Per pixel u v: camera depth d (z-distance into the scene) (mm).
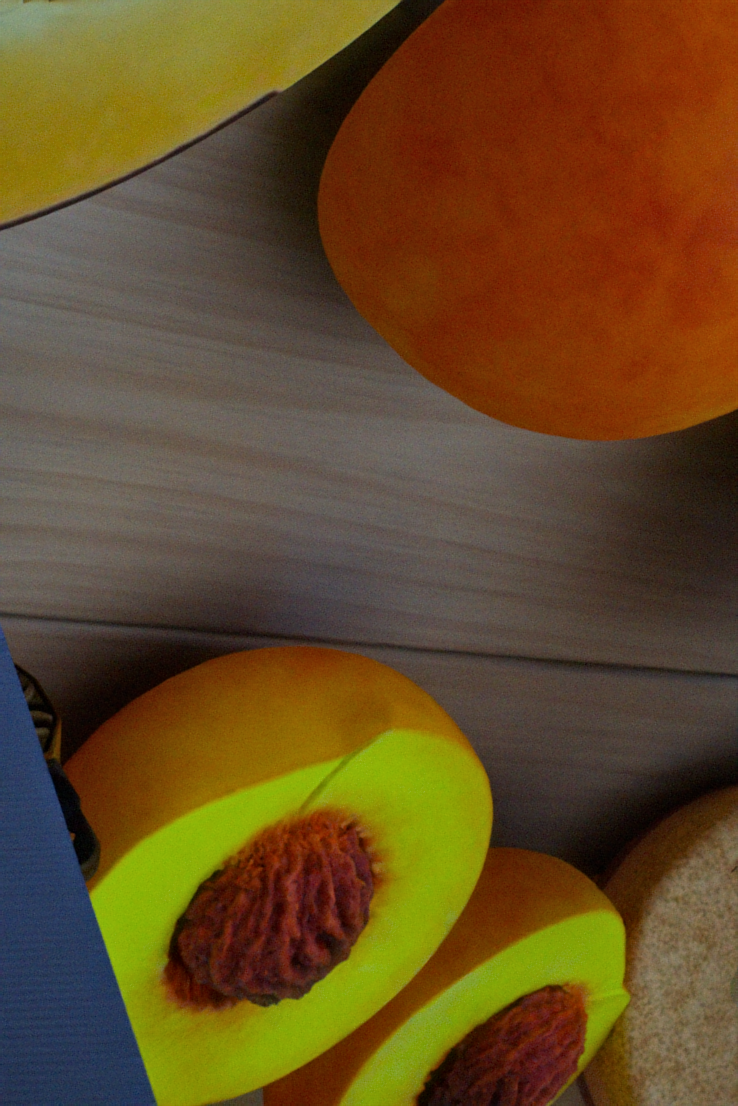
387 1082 432
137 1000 368
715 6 292
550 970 446
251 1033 388
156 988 369
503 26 292
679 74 289
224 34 239
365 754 358
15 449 327
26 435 326
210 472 352
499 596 417
